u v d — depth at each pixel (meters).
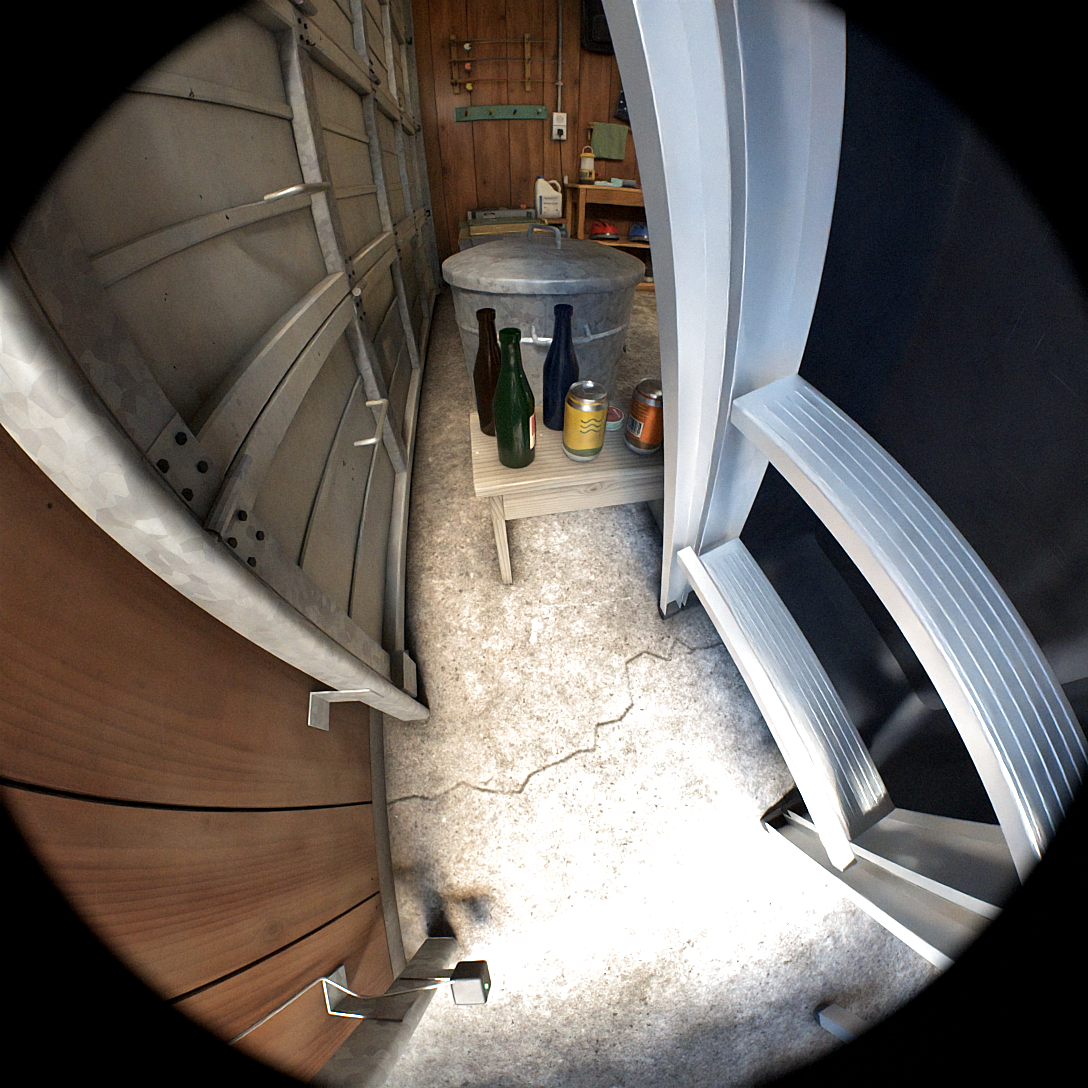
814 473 0.193
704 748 0.588
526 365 0.681
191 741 0.195
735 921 0.375
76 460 0.095
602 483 0.605
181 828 0.149
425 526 0.922
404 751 0.591
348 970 0.227
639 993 0.310
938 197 0.144
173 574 0.175
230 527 0.245
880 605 0.525
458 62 1.088
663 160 0.103
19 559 0.087
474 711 0.645
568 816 0.525
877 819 0.245
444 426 1.185
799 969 0.285
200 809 0.178
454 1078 0.196
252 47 0.150
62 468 0.094
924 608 0.131
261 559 0.285
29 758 0.064
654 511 0.926
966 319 0.198
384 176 0.766
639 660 0.706
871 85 0.088
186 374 0.220
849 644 0.578
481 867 0.467
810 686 0.359
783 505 0.573
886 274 0.225
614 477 0.582
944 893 0.095
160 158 0.123
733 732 0.601
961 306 0.196
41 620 0.097
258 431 0.298
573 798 0.545
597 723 0.630
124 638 0.159
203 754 0.203
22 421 0.068
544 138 1.586
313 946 0.206
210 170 0.186
